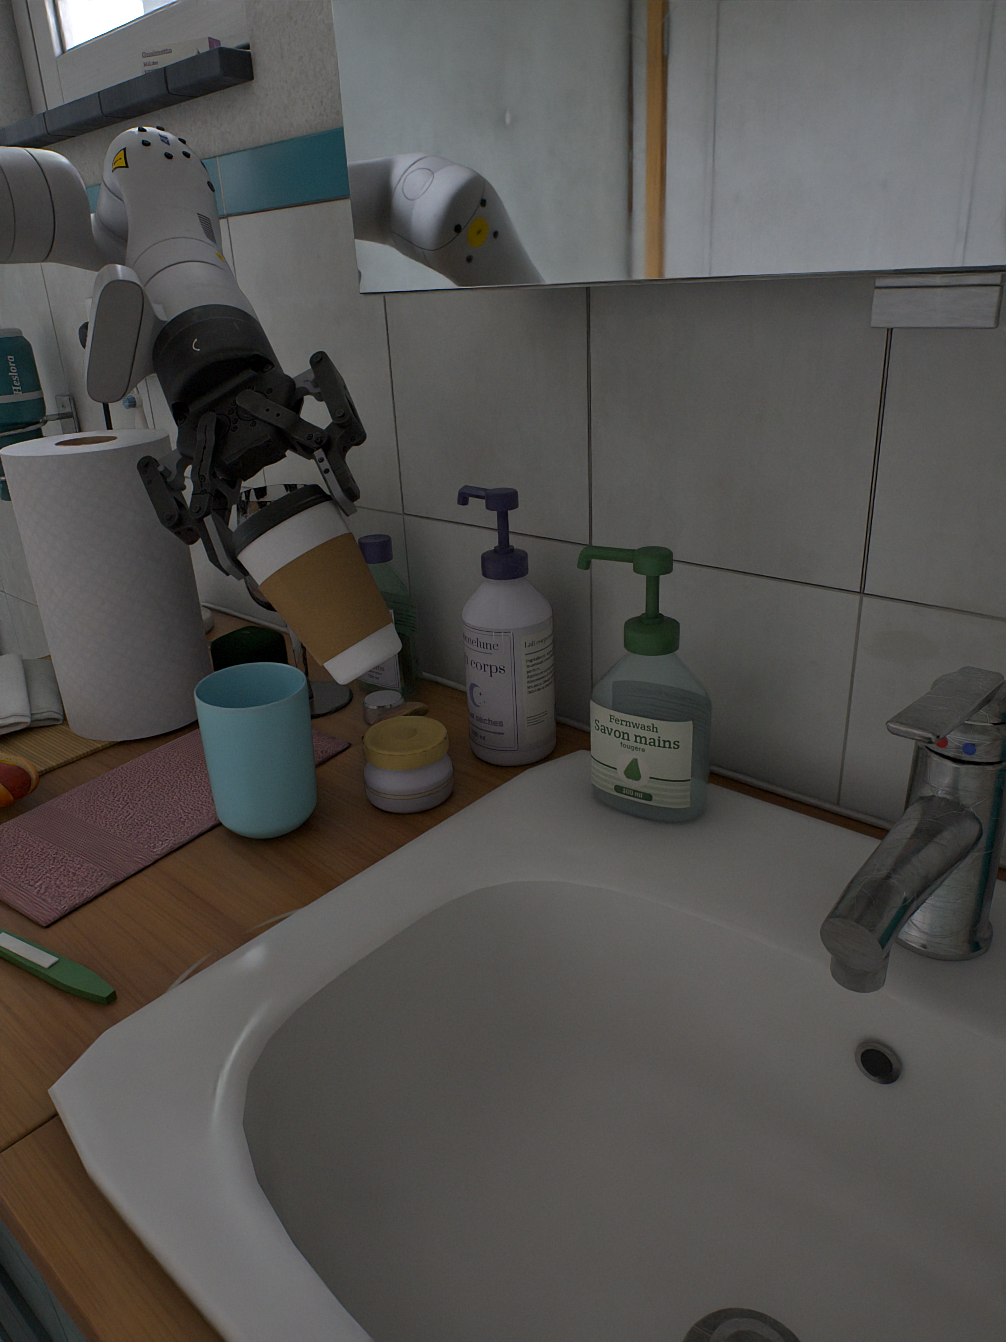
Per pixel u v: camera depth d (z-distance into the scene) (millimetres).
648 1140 501
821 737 594
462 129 445
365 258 516
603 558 543
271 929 490
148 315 551
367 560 755
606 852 542
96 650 707
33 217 574
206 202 635
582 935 530
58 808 642
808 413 530
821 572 557
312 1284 312
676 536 617
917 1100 431
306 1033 445
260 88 748
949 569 507
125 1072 402
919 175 324
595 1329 414
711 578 610
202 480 536
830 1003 450
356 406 786
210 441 543
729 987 488
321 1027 453
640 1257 444
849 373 508
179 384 548
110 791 661
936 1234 430
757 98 351
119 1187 349
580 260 426
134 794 657
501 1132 507
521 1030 544
